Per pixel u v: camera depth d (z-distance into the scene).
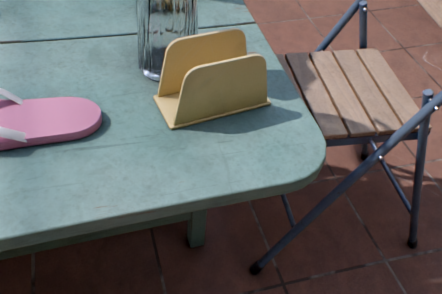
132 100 0.618
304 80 1.145
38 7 0.742
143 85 0.640
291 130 0.603
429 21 2.251
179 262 1.295
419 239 1.412
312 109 1.074
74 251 1.297
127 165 0.542
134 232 1.349
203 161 0.555
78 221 0.487
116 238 1.332
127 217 0.502
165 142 0.571
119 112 0.600
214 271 1.285
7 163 0.531
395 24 2.218
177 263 1.293
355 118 1.064
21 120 0.558
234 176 0.543
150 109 0.609
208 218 1.400
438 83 1.935
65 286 1.229
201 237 1.304
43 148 0.550
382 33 2.161
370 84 1.153
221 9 0.786
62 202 0.501
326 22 2.194
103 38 0.704
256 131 0.597
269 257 1.242
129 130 0.580
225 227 1.383
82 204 0.501
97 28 0.719
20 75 0.632
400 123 1.078
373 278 1.312
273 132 0.598
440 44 2.126
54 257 1.282
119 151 0.556
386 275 1.321
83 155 0.547
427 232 1.432
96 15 0.742
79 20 0.729
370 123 1.057
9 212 0.489
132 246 1.318
